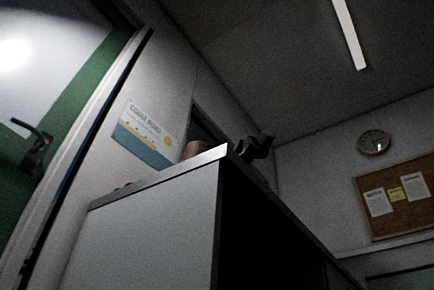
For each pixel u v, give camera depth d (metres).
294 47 1.865
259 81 2.107
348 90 2.117
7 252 0.555
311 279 0.907
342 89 2.114
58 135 0.817
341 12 1.584
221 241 0.881
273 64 1.982
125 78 1.164
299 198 2.188
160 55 1.457
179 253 0.445
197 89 1.702
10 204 0.625
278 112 2.345
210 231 0.433
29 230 0.593
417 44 1.747
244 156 0.996
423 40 1.717
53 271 0.621
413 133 1.895
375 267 1.546
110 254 0.564
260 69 2.022
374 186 1.845
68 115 0.875
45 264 0.611
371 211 1.755
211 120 1.724
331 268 0.989
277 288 0.960
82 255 0.635
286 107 2.297
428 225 1.472
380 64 1.907
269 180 2.267
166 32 1.617
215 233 0.430
